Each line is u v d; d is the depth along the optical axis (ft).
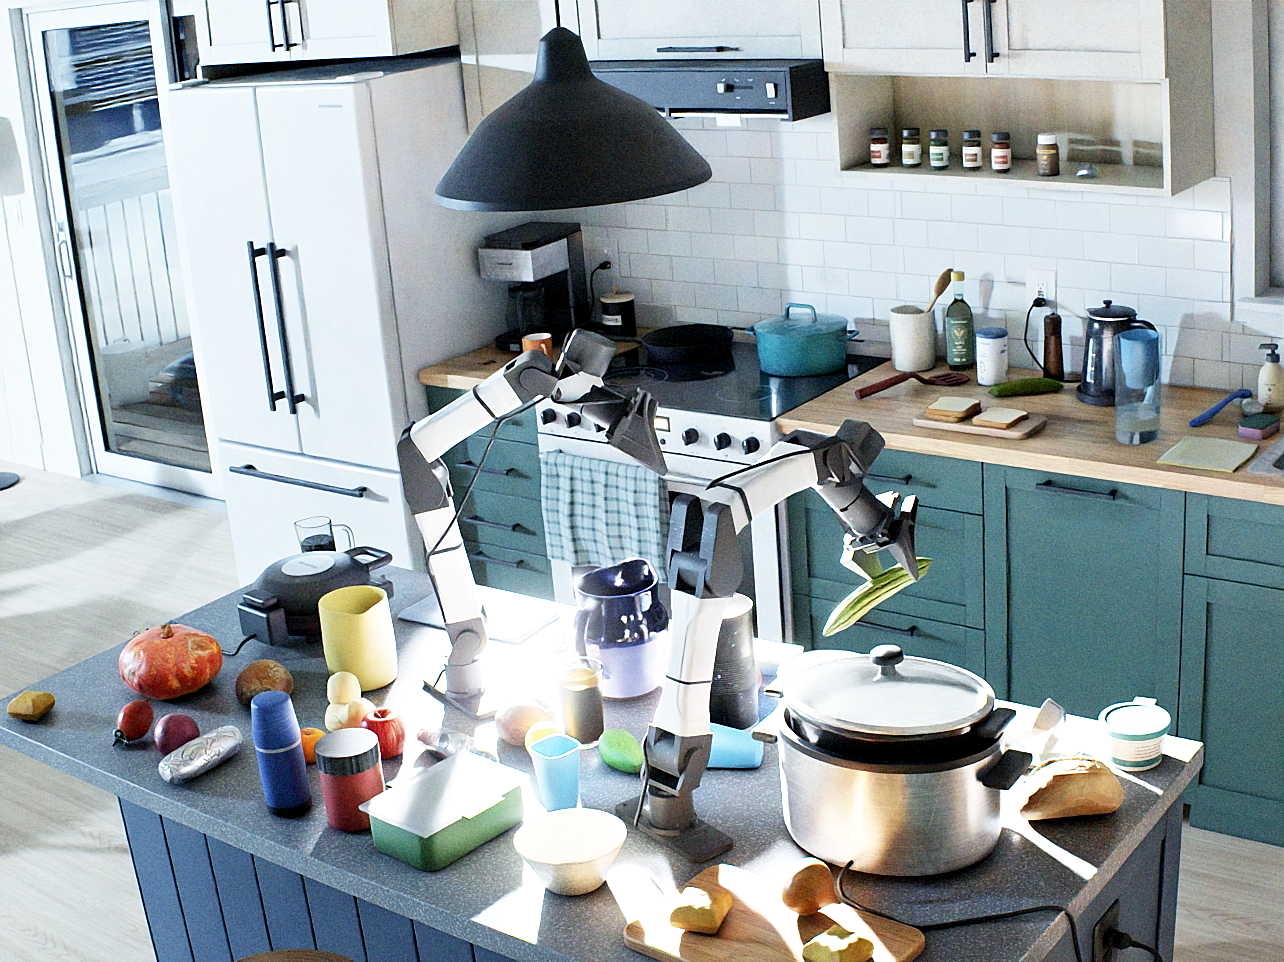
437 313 16.649
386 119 15.752
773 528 14.406
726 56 14.582
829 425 13.859
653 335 16.521
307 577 10.481
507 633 10.333
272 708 8.296
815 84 14.016
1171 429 13.082
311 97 15.727
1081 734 8.609
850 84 14.308
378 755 8.291
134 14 21.066
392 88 15.753
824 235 15.805
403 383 16.449
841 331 15.239
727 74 14.050
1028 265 14.660
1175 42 12.427
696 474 14.724
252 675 9.691
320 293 16.443
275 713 8.304
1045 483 12.822
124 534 21.979
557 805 8.290
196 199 17.163
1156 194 12.732
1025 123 14.228
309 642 10.482
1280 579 11.971
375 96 15.599
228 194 16.838
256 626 10.387
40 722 9.678
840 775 7.386
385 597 9.788
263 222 16.642
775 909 7.265
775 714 7.791
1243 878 12.486
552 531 15.626
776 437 14.220
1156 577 12.608
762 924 7.165
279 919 10.034
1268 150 13.460
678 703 7.891
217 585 20.011
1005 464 12.995
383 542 16.975
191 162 17.044
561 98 7.457
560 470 15.377
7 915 13.327
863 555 8.608
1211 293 13.724
